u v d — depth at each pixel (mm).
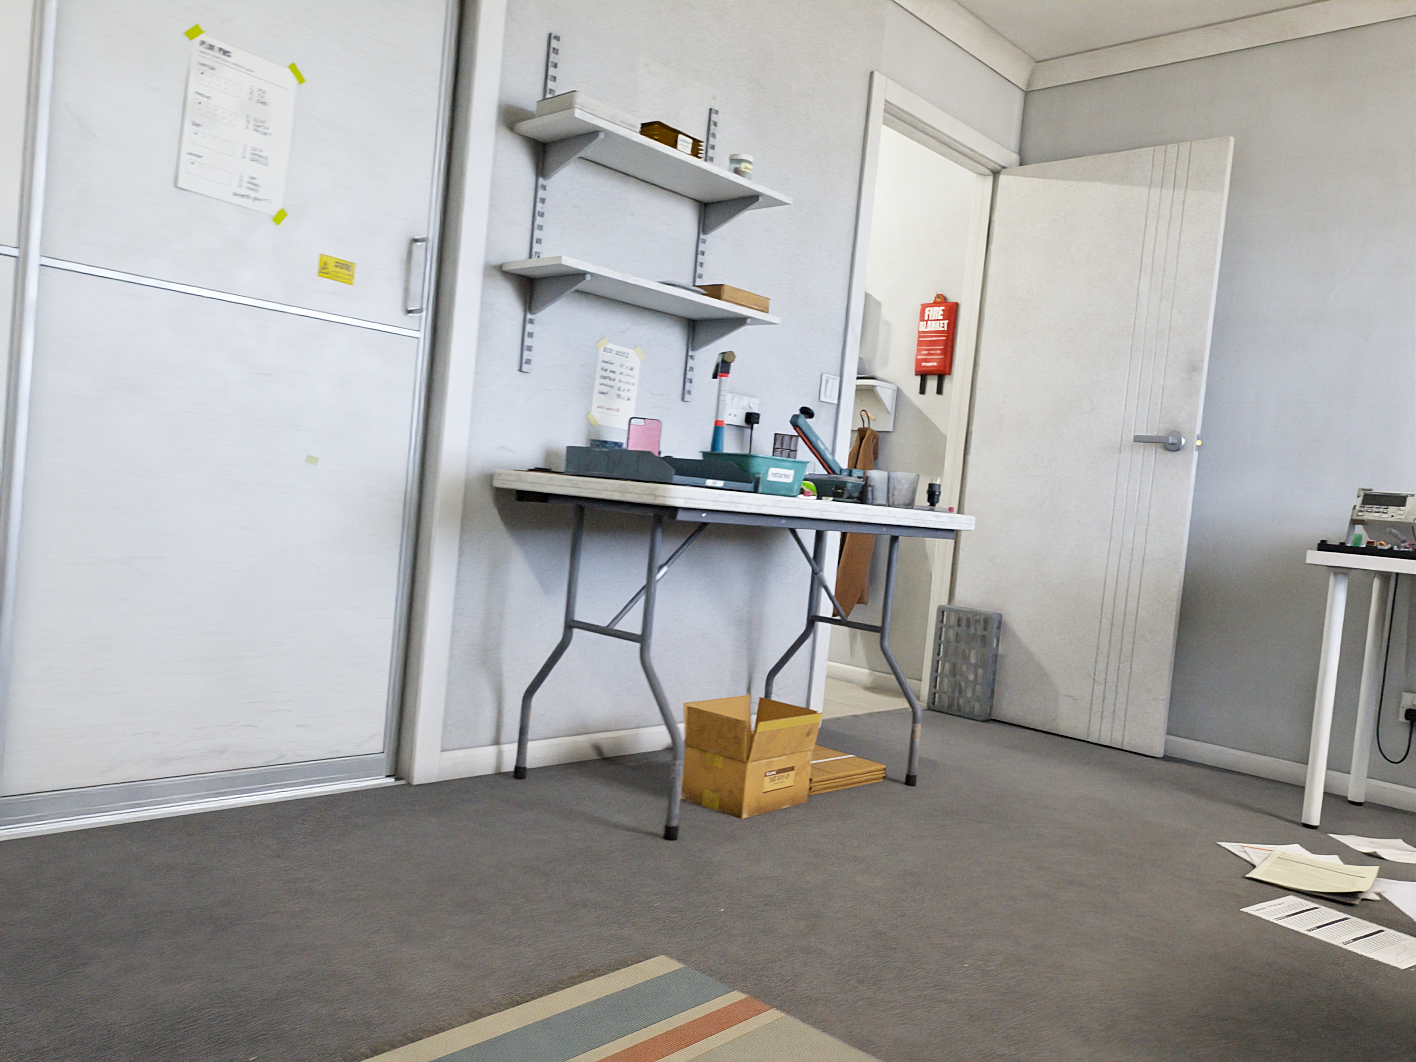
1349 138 3487
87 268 2039
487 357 2613
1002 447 4118
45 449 2021
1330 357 3498
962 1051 1539
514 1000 1560
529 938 1773
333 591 2454
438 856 2107
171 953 1605
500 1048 1419
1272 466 3601
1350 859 2708
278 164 2274
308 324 2354
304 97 2302
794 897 2072
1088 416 3896
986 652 4054
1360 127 3468
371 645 2534
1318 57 3558
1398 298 3379
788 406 3422
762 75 3196
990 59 4034
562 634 2599
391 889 1922
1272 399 3609
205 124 2164
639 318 2945
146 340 2126
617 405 2917
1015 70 4150
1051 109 4176
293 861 2011
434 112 2520
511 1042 1436
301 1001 1500
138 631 2167
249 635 2327
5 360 1930
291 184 2300
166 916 1728
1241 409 3672
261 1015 1453
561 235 2734
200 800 2288
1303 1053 1638
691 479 2245
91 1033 1372
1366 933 2186
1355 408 3445
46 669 2057
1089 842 2630
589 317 2822
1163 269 3739
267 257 2278
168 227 2136
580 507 2579
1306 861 2612
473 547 2636
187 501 2210
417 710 2557
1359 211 3460
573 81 2716
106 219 2057
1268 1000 1816
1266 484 3611
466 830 2275
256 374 2285
